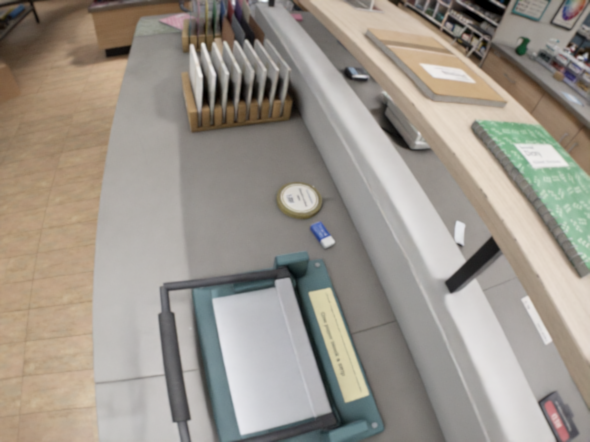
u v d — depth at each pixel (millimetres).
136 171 708
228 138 815
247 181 732
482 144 327
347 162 679
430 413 473
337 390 474
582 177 312
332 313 553
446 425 441
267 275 503
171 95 910
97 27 2486
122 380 445
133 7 2466
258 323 487
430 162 873
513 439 352
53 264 1439
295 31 1054
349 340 527
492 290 639
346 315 569
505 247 258
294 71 905
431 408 479
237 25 943
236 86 764
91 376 1166
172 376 372
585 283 228
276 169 767
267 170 761
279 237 652
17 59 2701
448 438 436
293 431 367
